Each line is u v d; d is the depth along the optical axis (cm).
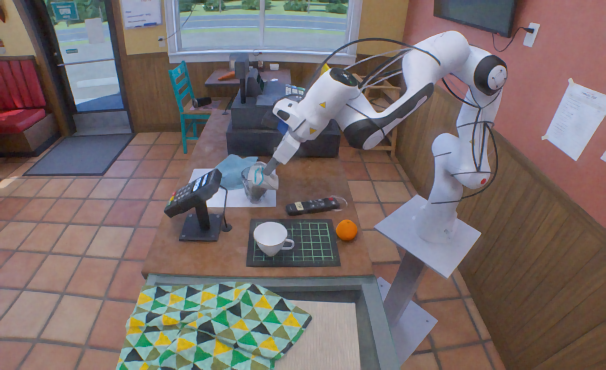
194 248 76.6
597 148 92.1
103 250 183.7
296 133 72.1
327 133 112.0
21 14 231.2
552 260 112.4
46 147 289.4
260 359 53.7
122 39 260.6
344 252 79.1
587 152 96.3
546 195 117.8
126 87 292.6
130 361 49.7
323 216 90.2
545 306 113.6
